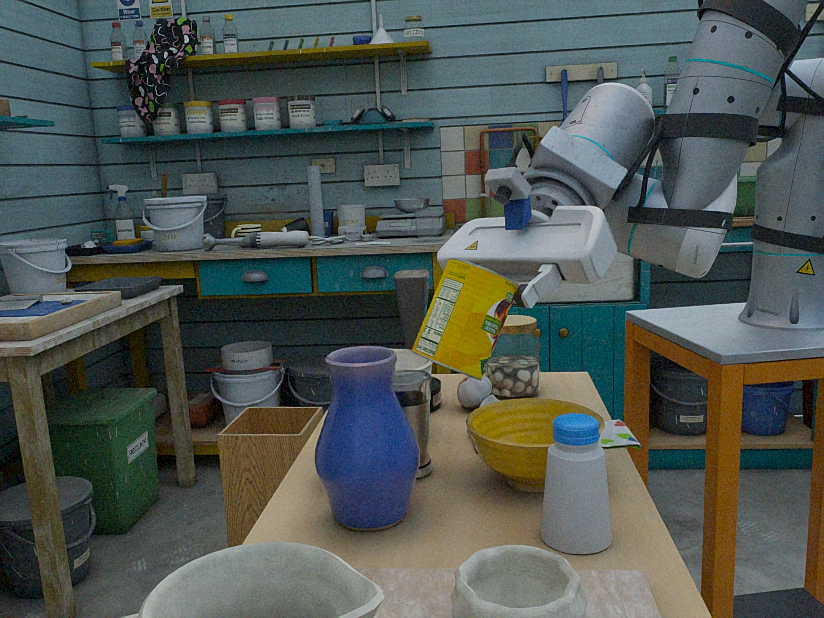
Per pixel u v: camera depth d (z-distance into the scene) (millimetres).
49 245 2397
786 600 1434
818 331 1152
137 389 2551
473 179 3052
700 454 2624
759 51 806
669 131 851
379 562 609
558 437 608
